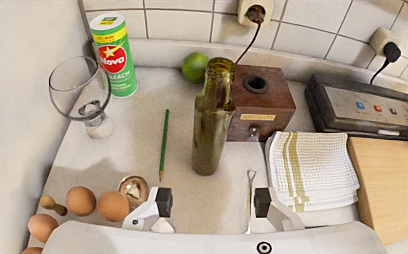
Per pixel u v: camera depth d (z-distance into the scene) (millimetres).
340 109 392
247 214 339
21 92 292
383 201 309
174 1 416
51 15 334
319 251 92
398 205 301
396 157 368
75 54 451
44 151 369
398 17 354
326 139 405
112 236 107
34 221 223
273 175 371
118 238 106
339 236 97
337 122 381
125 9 434
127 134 419
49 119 381
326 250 91
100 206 253
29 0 263
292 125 455
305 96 500
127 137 415
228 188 365
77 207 253
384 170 349
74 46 441
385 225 280
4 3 209
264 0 363
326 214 338
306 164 386
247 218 335
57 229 108
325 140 406
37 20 298
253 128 374
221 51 491
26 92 305
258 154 408
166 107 465
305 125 457
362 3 358
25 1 254
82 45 475
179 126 437
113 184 356
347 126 388
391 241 261
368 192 321
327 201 347
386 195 316
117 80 431
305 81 540
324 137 405
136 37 494
